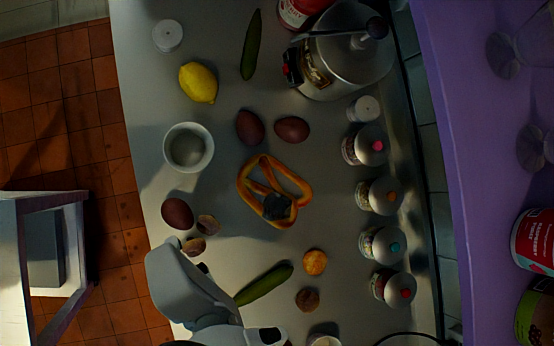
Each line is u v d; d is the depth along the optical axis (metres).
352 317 0.954
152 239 0.851
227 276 0.886
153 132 0.855
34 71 1.599
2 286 0.771
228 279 0.887
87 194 1.570
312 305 0.885
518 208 0.443
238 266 0.892
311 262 0.912
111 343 1.658
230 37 0.895
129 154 1.697
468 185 0.423
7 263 0.776
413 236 0.953
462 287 0.442
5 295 0.772
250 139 0.850
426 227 0.902
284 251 0.917
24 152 1.588
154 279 0.443
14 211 0.784
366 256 0.931
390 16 0.909
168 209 0.806
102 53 1.672
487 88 0.433
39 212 1.313
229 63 0.894
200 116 0.878
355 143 0.864
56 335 0.989
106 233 1.669
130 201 1.695
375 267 0.969
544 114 0.458
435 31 0.417
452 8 0.425
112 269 1.671
